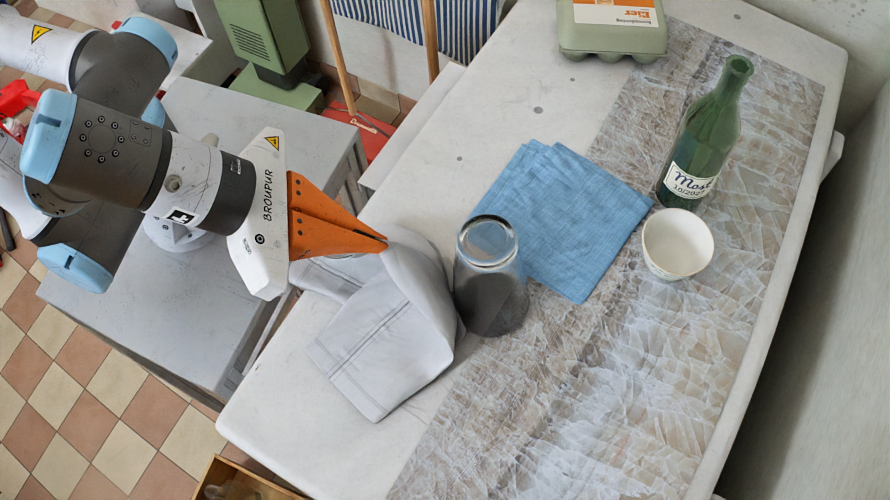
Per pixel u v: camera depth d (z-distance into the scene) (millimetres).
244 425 673
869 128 971
